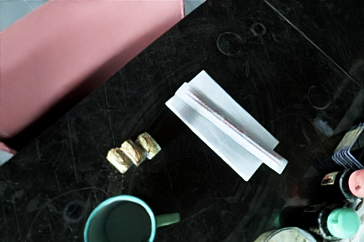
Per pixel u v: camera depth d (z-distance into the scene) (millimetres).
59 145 488
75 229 451
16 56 431
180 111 593
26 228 430
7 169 448
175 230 506
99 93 547
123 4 558
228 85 653
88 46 550
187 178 549
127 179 510
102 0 518
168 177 537
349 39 830
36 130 537
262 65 702
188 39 659
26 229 429
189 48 652
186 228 514
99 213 406
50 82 514
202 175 561
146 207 415
